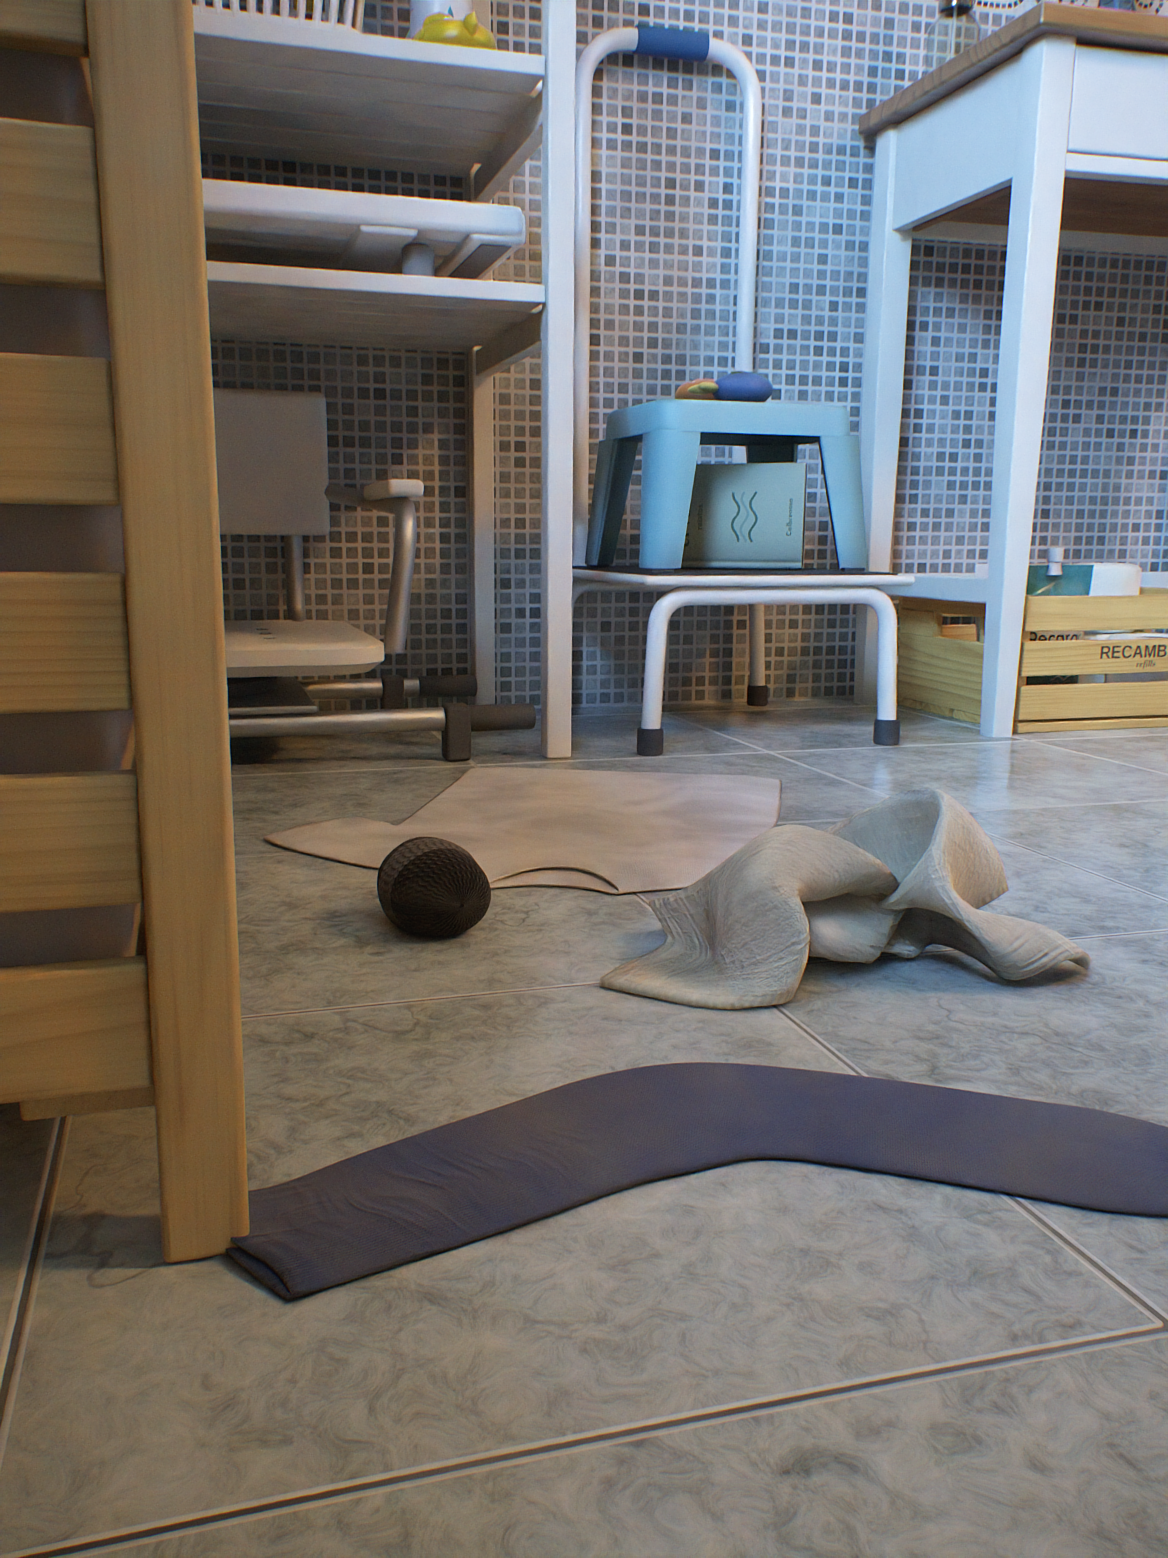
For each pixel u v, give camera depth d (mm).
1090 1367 382
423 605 1742
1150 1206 467
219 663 398
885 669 1494
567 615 1378
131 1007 415
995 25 1825
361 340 1589
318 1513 323
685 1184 484
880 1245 444
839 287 1830
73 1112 428
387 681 1646
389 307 1355
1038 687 1605
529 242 1696
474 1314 403
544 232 1314
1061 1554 313
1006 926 693
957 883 730
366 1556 309
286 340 1594
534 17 1649
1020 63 1478
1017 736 1585
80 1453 344
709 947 737
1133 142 1485
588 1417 357
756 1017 652
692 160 1738
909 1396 367
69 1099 426
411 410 1692
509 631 1783
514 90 1323
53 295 401
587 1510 324
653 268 1749
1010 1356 386
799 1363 381
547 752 1401
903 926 756
